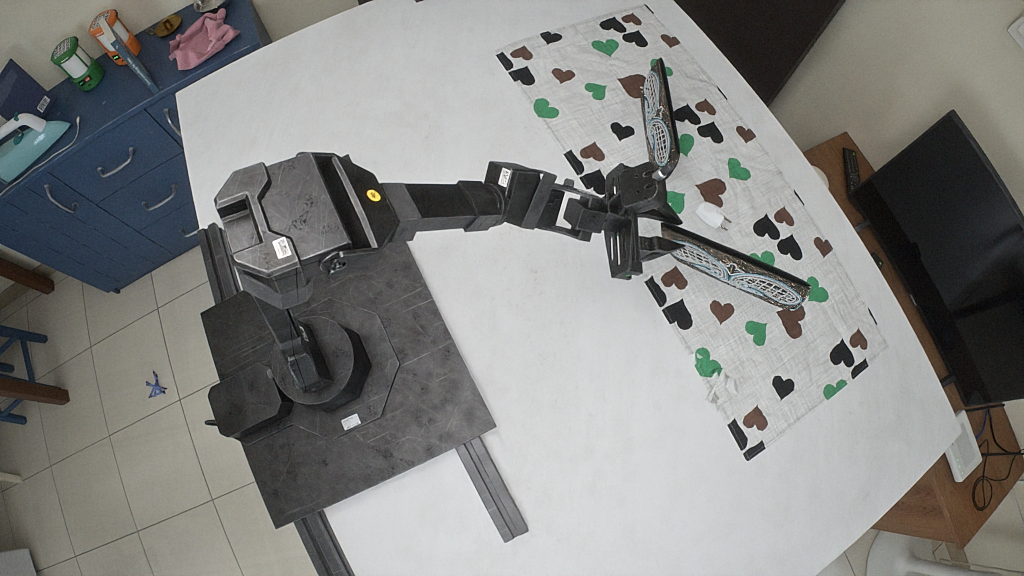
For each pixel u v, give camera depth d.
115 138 1.078
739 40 1.376
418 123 0.893
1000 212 0.772
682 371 0.763
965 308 0.949
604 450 0.723
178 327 1.656
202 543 1.416
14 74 0.877
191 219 1.562
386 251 0.763
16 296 1.645
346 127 0.888
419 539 0.675
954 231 0.913
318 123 0.891
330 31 0.970
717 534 0.682
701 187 0.864
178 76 1.057
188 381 1.595
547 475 0.710
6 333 1.374
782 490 0.703
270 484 0.647
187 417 1.554
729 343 0.776
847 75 1.239
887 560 1.399
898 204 1.053
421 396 0.697
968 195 0.840
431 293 0.792
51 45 0.960
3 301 1.608
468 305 0.788
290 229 0.318
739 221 0.846
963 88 0.896
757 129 0.915
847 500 0.695
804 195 0.871
